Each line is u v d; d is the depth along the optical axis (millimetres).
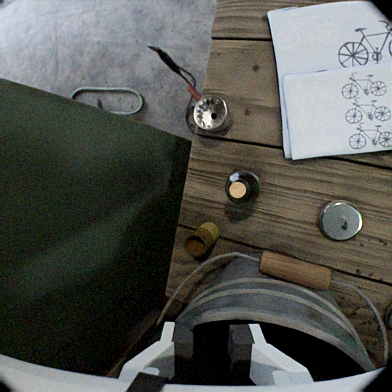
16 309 176
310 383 62
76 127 199
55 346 227
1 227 154
